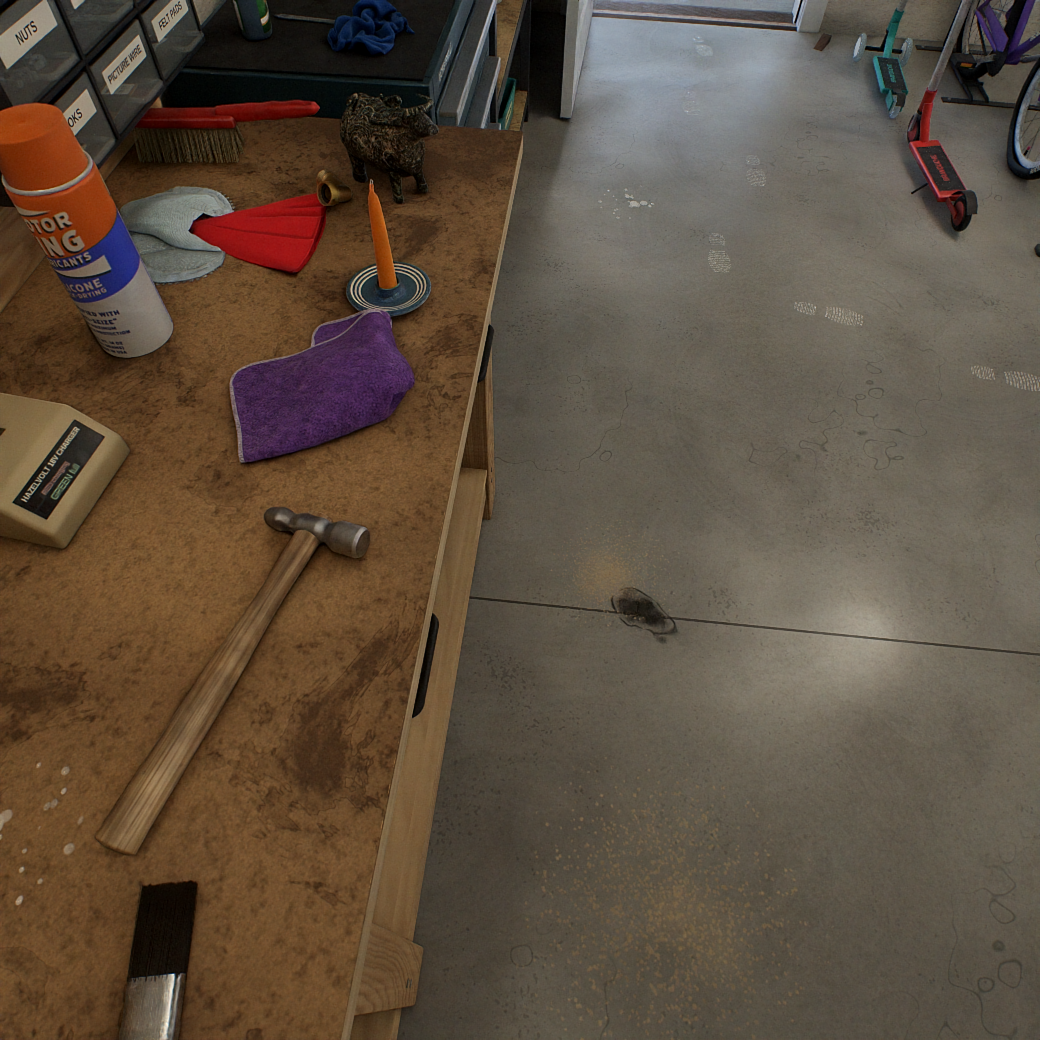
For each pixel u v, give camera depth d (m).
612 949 1.252
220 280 0.877
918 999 1.213
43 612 0.619
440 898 1.293
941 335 2.177
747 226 2.477
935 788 1.415
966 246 2.440
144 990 0.453
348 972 0.474
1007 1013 1.202
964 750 1.459
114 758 0.550
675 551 1.721
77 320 0.833
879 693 1.526
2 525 0.631
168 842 0.517
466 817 1.373
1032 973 1.236
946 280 2.331
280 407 0.739
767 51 3.265
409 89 1.113
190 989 0.466
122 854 0.512
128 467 0.711
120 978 0.469
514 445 1.899
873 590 1.669
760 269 2.342
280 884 0.503
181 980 0.460
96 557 0.652
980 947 1.258
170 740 0.535
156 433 0.736
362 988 0.753
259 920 0.490
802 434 1.939
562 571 1.685
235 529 0.671
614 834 1.360
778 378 2.058
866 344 2.147
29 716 0.567
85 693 0.579
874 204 2.572
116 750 0.554
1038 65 2.598
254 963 0.476
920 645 1.591
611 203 2.541
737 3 3.572
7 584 0.634
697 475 1.853
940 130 2.889
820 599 1.653
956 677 1.549
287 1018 0.459
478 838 1.352
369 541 0.657
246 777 0.544
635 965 1.238
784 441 1.923
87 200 0.659
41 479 0.636
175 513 0.681
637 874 1.321
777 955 1.249
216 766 0.549
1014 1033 1.186
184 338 0.817
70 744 0.556
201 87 1.142
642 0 3.568
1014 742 1.469
